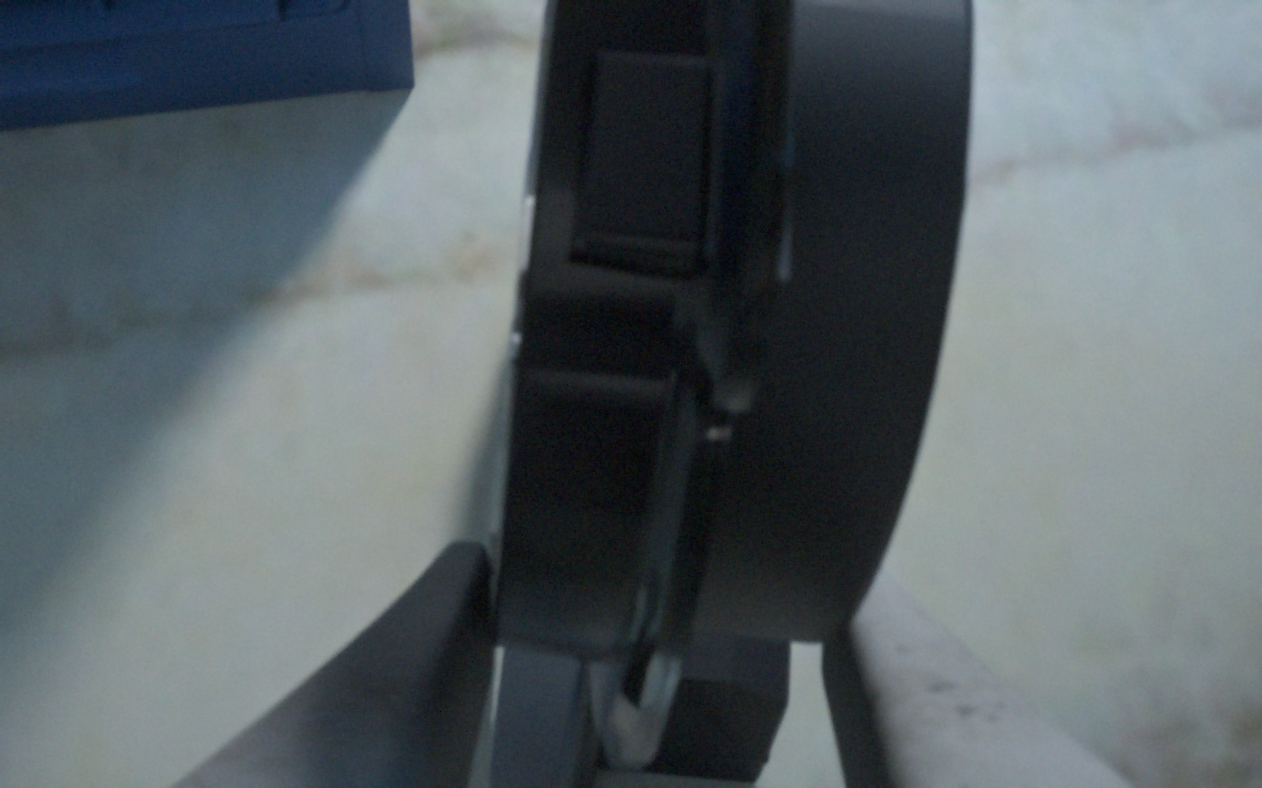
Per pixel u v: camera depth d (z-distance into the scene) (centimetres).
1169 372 21.7
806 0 9.3
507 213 21.6
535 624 10.6
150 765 18.5
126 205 21.1
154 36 19.8
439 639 11.0
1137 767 19.7
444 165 21.8
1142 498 21.0
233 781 9.0
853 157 9.1
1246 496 21.1
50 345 20.3
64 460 19.7
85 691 18.7
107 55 20.5
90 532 19.4
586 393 9.1
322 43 20.7
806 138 9.1
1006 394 21.3
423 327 20.9
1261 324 22.1
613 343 8.9
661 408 9.1
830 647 12.5
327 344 20.6
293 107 21.8
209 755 18.6
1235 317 22.1
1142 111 23.2
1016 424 21.2
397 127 21.9
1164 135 23.1
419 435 20.3
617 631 10.5
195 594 19.3
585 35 8.8
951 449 21.0
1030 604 20.3
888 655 10.7
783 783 19.2
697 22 8.8
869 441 9.5
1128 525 20.8
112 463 19.8
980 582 20.3
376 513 19.9
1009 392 21.4
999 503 20.8
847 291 9.2
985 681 10.3
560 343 8.9
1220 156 23.1
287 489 19.9
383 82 21.8
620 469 9.3
